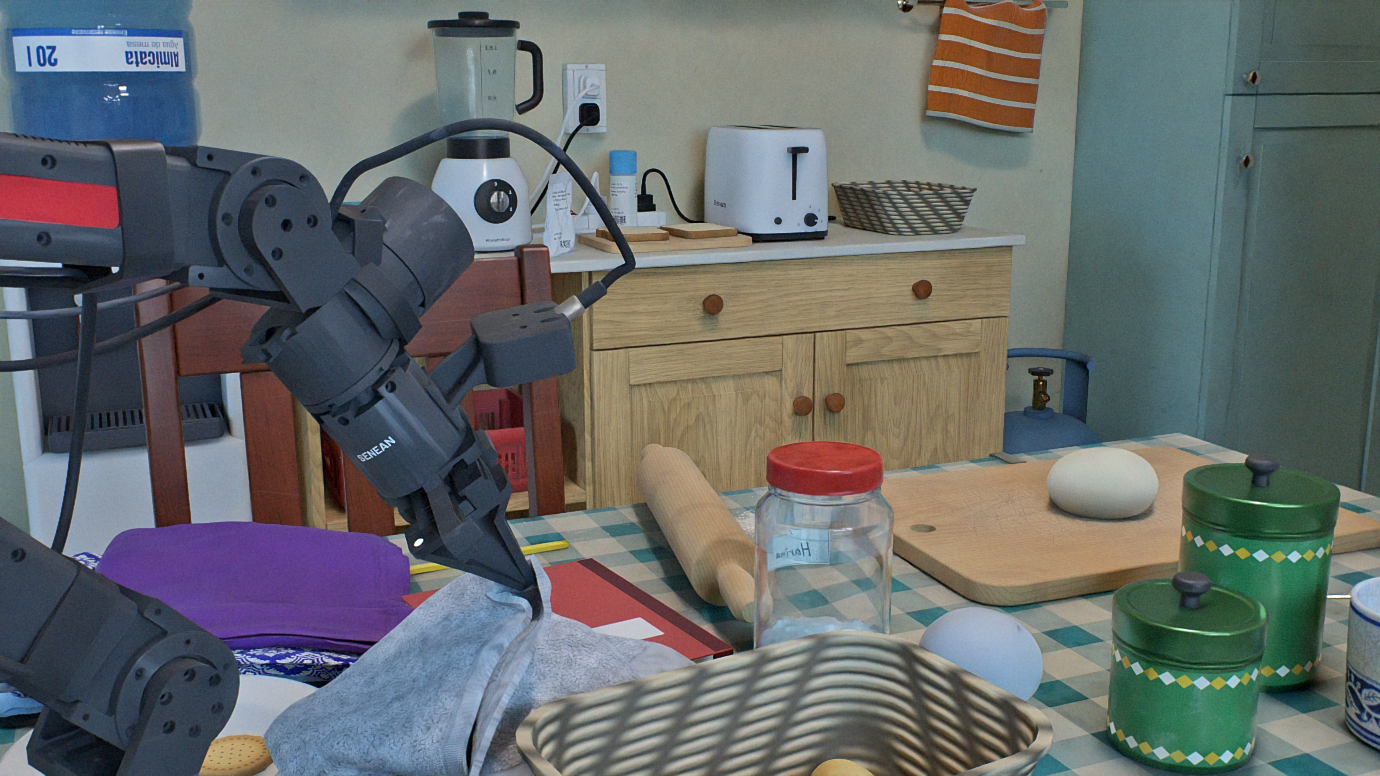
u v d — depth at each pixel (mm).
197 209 594
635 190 2435
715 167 2467
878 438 2451
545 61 2486
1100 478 1165
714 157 2470
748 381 2329
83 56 1888
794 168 2342
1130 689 796
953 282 2443
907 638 976
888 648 773
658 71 2575
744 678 751
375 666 768
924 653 756
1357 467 2905
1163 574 1080
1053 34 2902
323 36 2327
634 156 2420
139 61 1923
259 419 1252
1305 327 2758
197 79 2263
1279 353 2745
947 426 2505
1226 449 1465
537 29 2468
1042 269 3015
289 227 616
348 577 1056
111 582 589
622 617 984
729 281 2268
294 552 1071
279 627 909
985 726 710
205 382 2127
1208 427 2706
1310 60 2630
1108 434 2961
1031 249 2993
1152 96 2748
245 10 2271
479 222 2211
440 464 694
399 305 674
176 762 606
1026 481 1290
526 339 688
